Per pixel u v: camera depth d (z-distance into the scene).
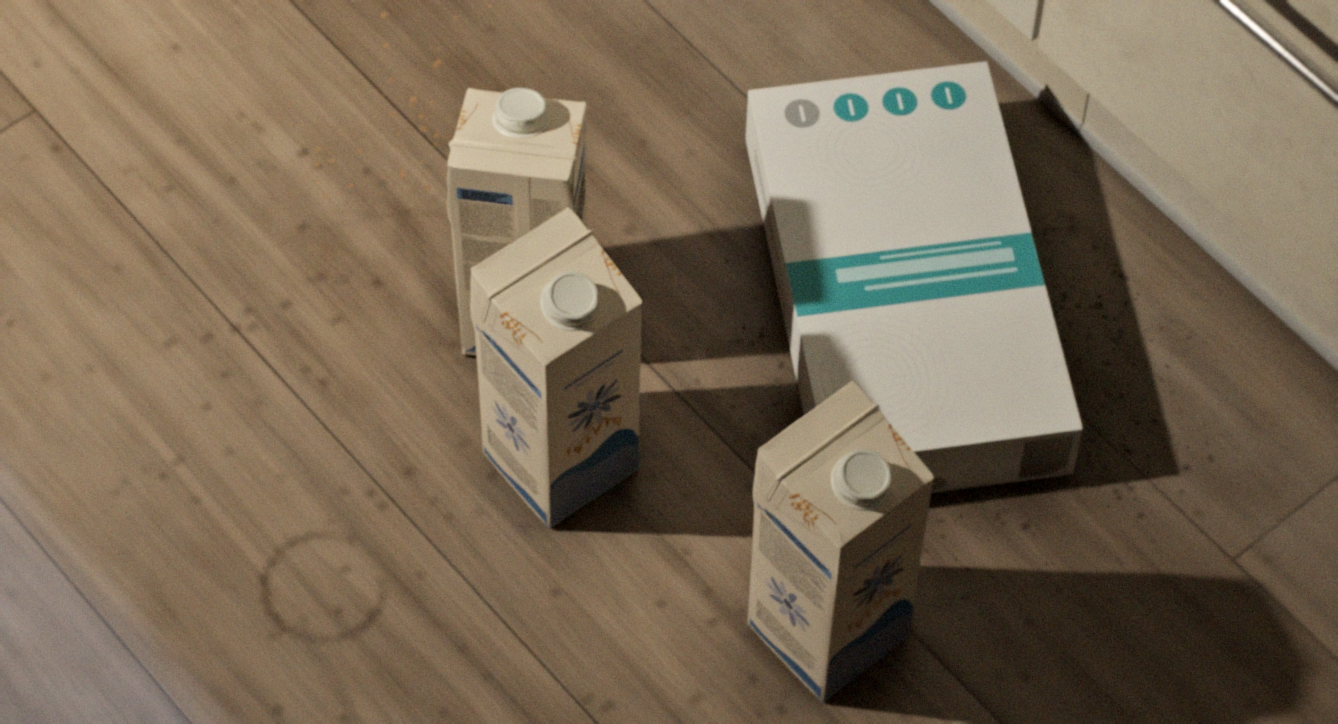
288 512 2.219
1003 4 2.239
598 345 2.078
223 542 2.206
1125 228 2.346
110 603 2.182
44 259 2.321
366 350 2.285
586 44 2.424
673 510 2.223
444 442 2.248
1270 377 2.284
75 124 2.381
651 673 2.161
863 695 2.154
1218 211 2.300
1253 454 2.252
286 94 2.397
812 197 2.286
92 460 2.238
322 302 2.305
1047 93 2.391
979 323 2.235
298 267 2.320
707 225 2.343
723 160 2.372
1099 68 2.188
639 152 2.374
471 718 2.142
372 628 2.175
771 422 2.260
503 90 2.401
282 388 2.269
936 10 2.444
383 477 2.234
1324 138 2.030
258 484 2.230
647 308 2.306
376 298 2.307
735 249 2.332
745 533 2.215
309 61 2.412
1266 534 2.220
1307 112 2.029
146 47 2.417
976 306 2.242
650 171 2.366
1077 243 2.339
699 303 2.309
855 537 1.993
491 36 2.426
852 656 2.126
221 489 2.227
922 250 2.265
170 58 2.412
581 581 2.195
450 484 2.232
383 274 2.318
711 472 2.239
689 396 2.270
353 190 2.354
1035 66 2.386
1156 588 2.198
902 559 2.070
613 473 2.215
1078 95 2.361
